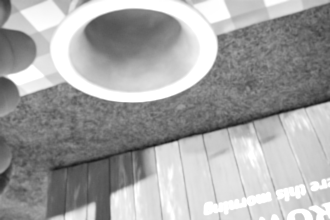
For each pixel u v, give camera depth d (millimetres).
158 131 1987
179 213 1752
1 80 107
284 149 1772
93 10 214
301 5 333
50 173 2191
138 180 1950
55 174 2173
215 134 1966
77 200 2001
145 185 1916
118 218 1846
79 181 2079
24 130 1901
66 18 217
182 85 270
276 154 1771
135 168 2005
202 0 322
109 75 271
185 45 258
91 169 2104
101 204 1933
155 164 1977
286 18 1442
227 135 1936
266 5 331
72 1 255
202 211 1719
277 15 341
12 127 1871
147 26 314
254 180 1727
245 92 1792
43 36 340
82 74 257
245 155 1826
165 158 1979
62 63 245
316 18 1451
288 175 1683
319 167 1653
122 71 277
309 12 1423
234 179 1766
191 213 1731
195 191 1797
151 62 281
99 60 271
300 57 1625
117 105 1791
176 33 281
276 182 1682
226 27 349
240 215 1643
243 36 1496
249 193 1695
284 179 1678
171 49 276
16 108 1752
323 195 1567
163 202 1818
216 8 330
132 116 1871
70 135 1956
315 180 1622
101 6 212
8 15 248
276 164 1738
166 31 297
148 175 1948
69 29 224
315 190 1594
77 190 2044
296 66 1671
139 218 1807
